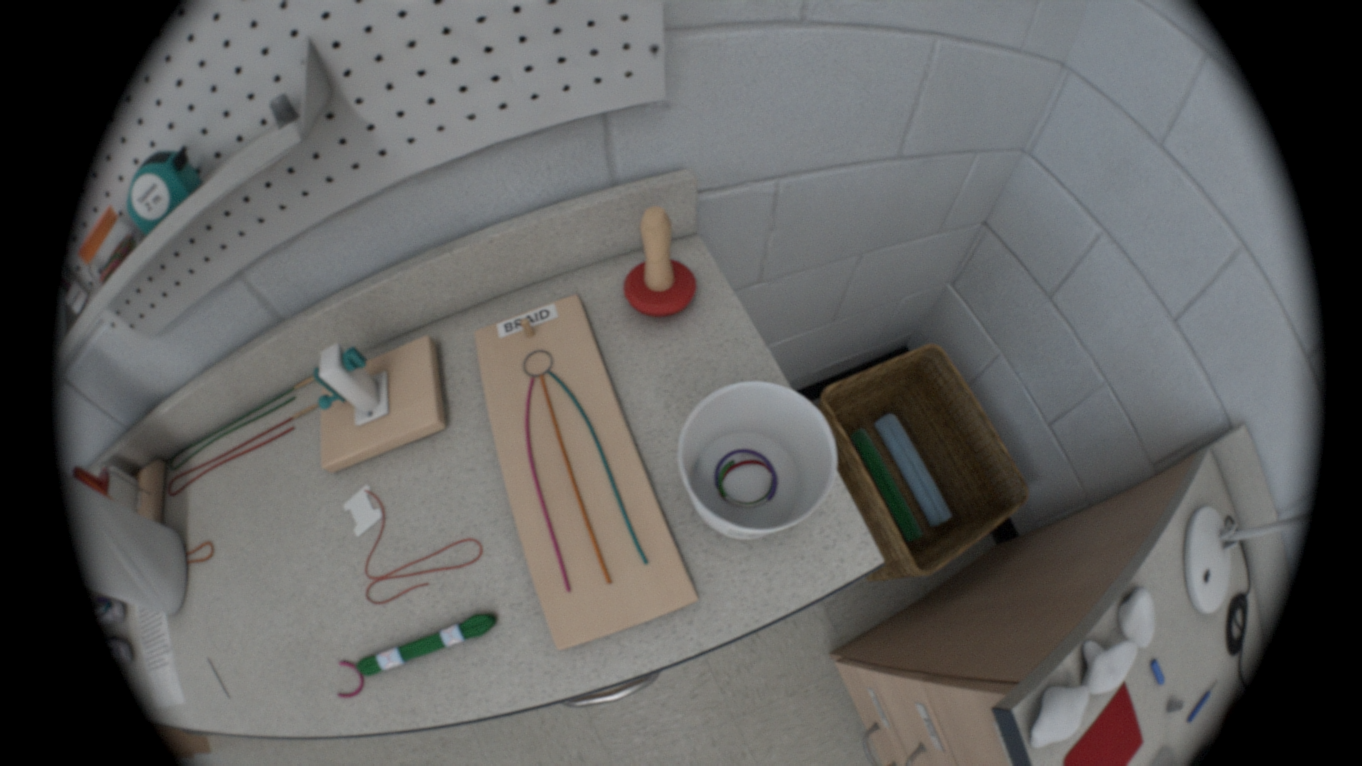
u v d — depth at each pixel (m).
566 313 0.424
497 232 0.386
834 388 0.927
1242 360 0.308
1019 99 0.499
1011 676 0.327
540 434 0.365
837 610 0.975
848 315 0.905
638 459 0.356
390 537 0.327
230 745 0.583
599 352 0.417
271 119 0.190
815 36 0.353
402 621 0.293
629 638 0.300
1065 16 0.351
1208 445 0.382
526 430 0.363
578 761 0.791
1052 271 0.669
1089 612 0.326
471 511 0.343
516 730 0.819
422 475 0.356
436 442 0.371
